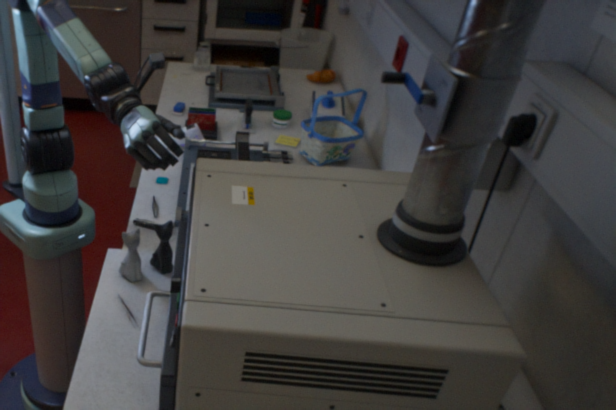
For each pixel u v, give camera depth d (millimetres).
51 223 1590
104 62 1157
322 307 751
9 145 1665
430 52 1438
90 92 1142
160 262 1247
